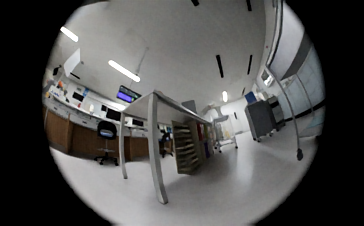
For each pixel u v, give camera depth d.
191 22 1.221
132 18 0.849
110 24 0.710
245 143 1.550
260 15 0.576
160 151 2.789
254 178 0.263
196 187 0.439
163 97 0.695
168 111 1.001
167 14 0.991
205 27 1.335
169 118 1.278
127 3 0.468
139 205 0.153
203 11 0.960
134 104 0.729
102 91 2.548
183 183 0.542
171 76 2.751
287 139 0.380
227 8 0.786
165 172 0.870
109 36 0.960
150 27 1.189
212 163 1.015
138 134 1.813
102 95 2.778
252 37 1.344
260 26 0.898
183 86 3.360
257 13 0.572
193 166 0.865
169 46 1.746
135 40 1.364
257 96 3.517
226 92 4.272
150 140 0.451
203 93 4.072
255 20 0.805
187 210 0.164
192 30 1.410
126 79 2.420
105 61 1.500
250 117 1.397
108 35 0.922
